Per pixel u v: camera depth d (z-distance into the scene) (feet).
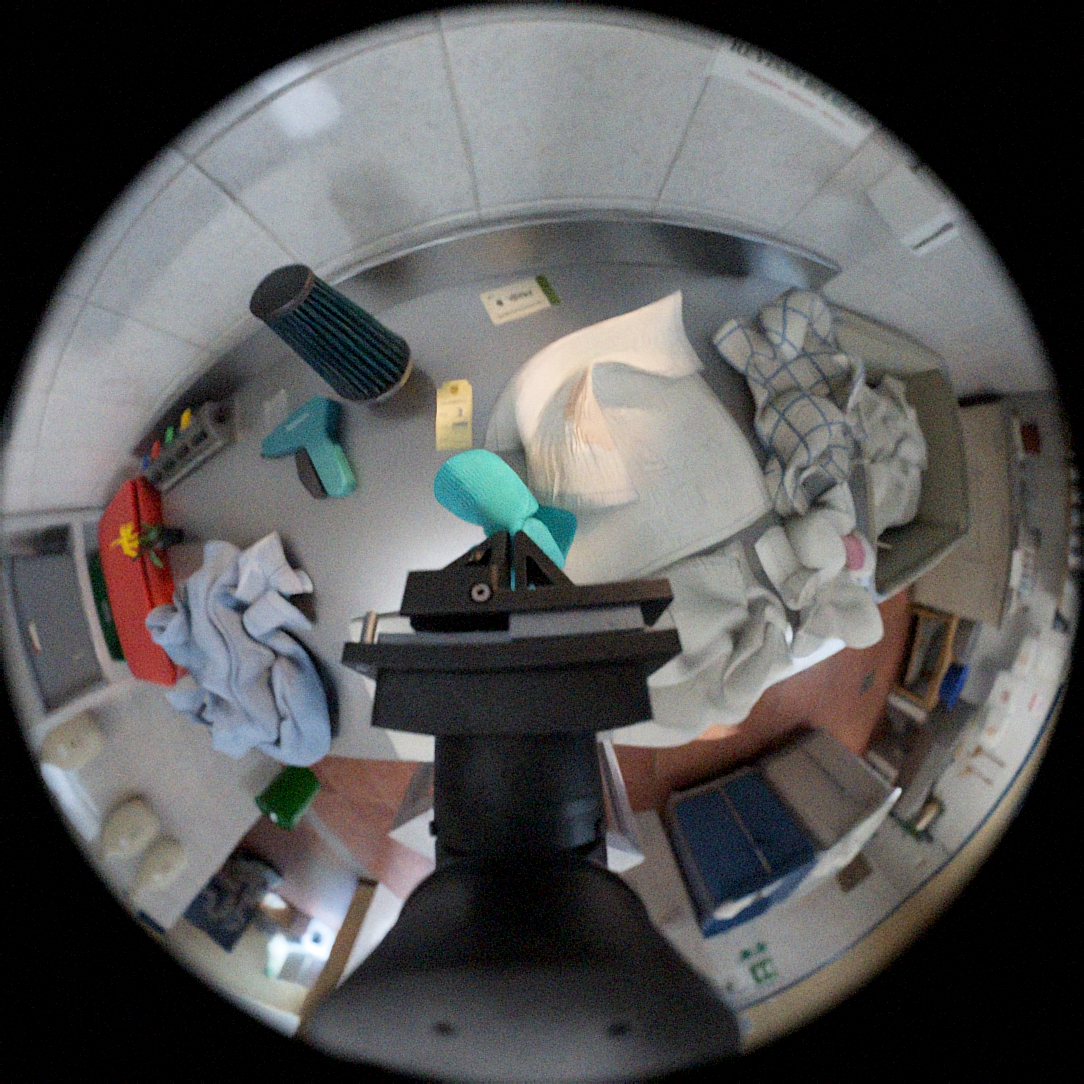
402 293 0.876
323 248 0.560
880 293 0.682
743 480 0.999
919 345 0.886
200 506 1.031
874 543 1.110
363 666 0.261
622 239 0.756
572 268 0.913
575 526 1.000
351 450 1.010
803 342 0.760
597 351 0.848
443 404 0.989
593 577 1.046
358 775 4.482
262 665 0.963
